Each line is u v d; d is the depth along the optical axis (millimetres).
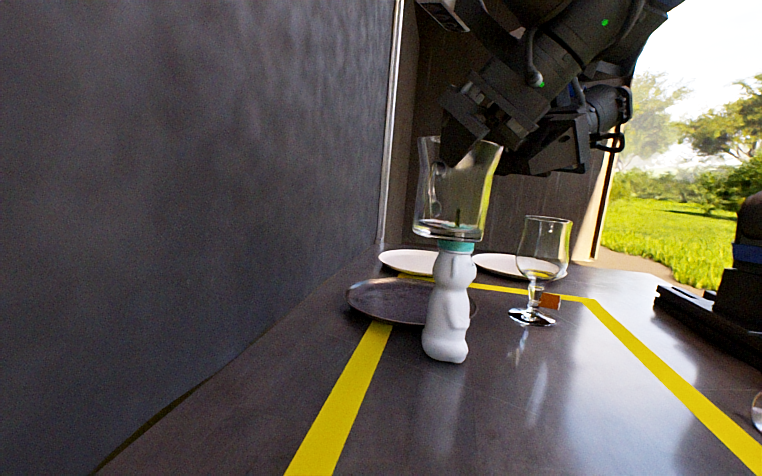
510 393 388
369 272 800
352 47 708
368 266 848
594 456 309
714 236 8608
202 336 358
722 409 395
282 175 486
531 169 374
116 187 253
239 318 416
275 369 398
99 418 259
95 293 245
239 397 347
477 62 4707
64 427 234
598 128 426
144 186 277
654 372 459
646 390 417
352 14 686
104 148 241
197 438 293
